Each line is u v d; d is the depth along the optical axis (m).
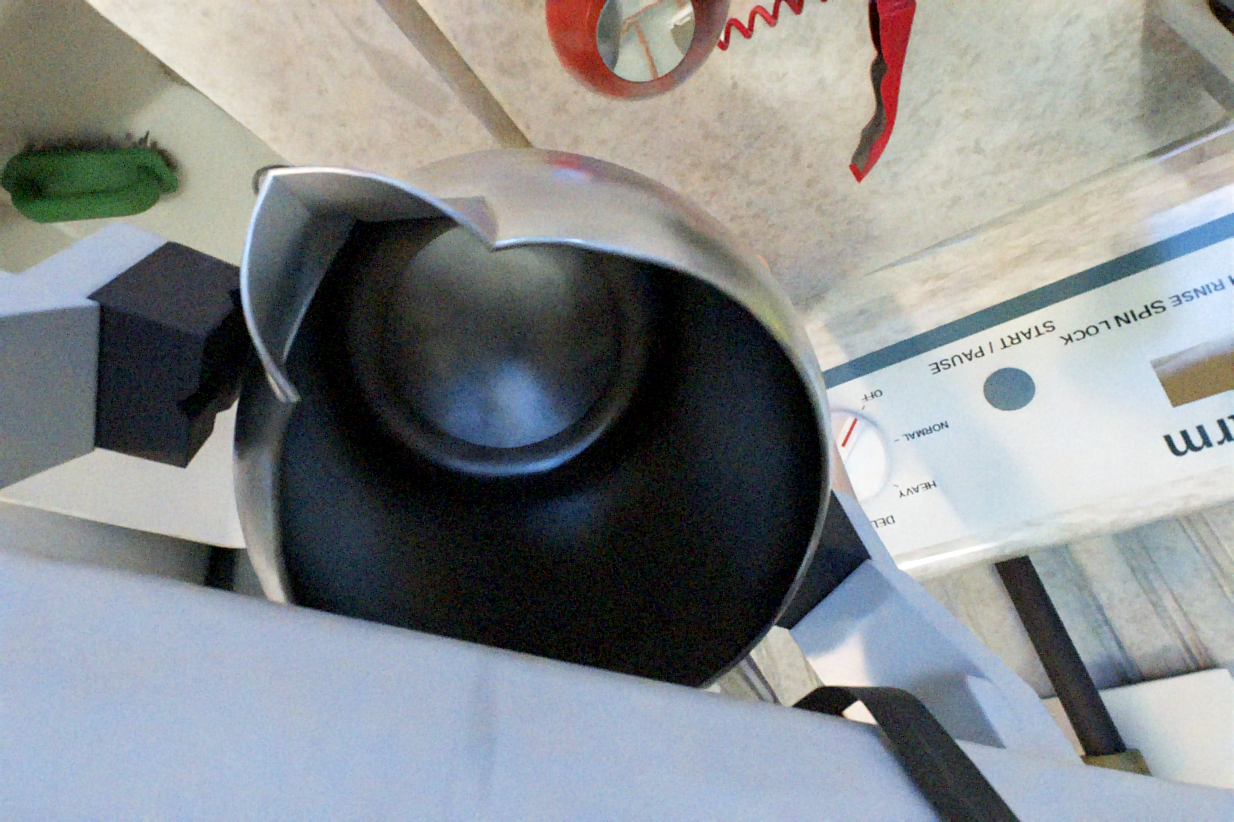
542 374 0.140
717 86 0.240
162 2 0.192
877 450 0.365
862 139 0.271
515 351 0.136
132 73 0.544
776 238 0.320
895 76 0.234
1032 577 0.396
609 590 0.105
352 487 0.108
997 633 0.446
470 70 0.238
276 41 0.207
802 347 0.060
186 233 0.700
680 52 0.132
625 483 0.132
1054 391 0.340
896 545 0.369
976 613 0.457
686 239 0.054
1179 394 0.318
